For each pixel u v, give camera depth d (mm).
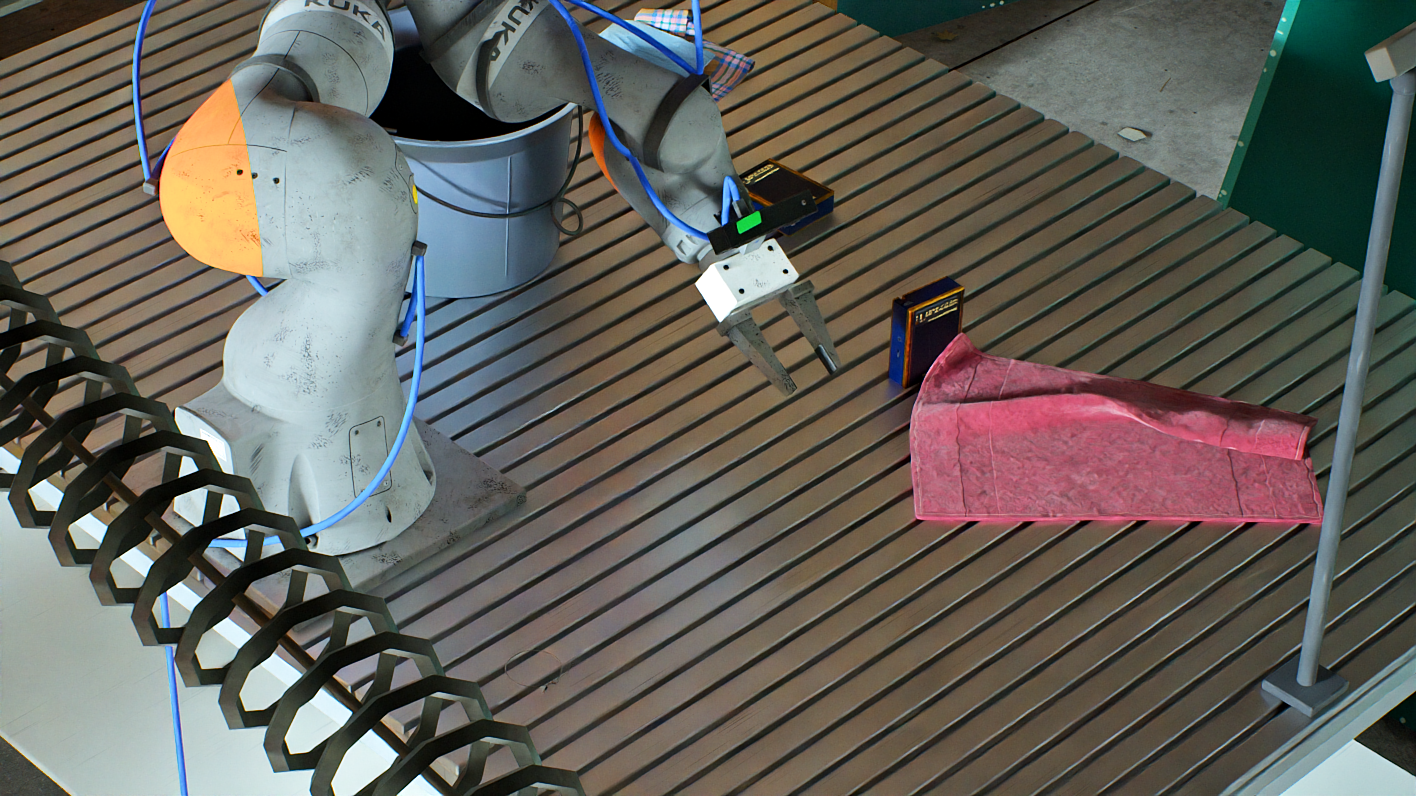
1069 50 5803
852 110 4020
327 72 3229
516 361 3585
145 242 3767
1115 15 5907
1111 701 3154
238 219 3084
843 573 3295
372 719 553
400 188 3123
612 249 3766
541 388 3548
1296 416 3508
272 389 3206
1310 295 3706
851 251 3781
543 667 3174
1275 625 3247
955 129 3987
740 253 3406
